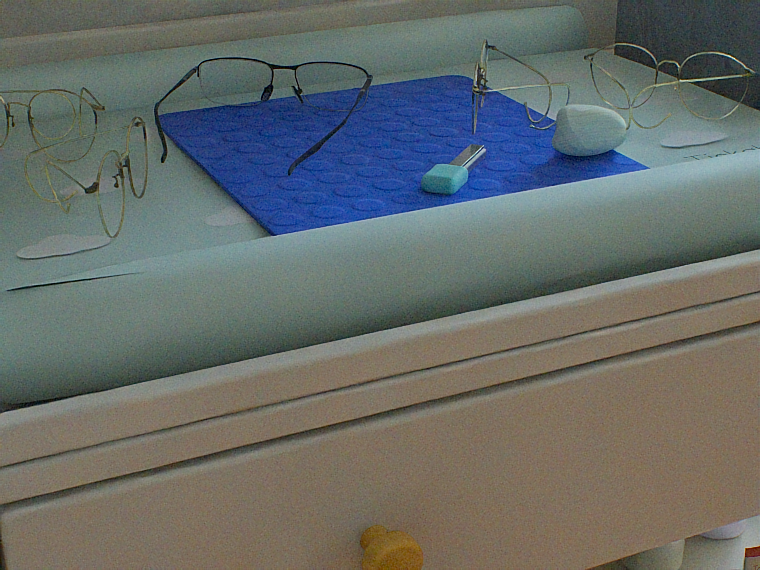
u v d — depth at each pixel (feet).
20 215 2.651
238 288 2.143
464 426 2.283
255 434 2.113
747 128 3.136
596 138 2.843
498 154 2.930
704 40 3.585
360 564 2.298
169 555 2.117
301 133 3.079
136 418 2.016
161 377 2.145
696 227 2.501
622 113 3.255
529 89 3.458
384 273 2.244
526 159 2.897
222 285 2.133
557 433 2.383
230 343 2.156
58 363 2.056
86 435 1.990
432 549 2.358
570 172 2.817
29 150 3.018
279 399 2.117
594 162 2.876
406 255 2.261
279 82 3.489
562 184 2.519
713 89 3.589
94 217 2.640
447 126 3.120
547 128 3.089
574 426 2.395
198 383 2.046
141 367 2.106
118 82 3.313
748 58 3.436
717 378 2.509
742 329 2.513
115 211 2.669
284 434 2.139
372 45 3.586
